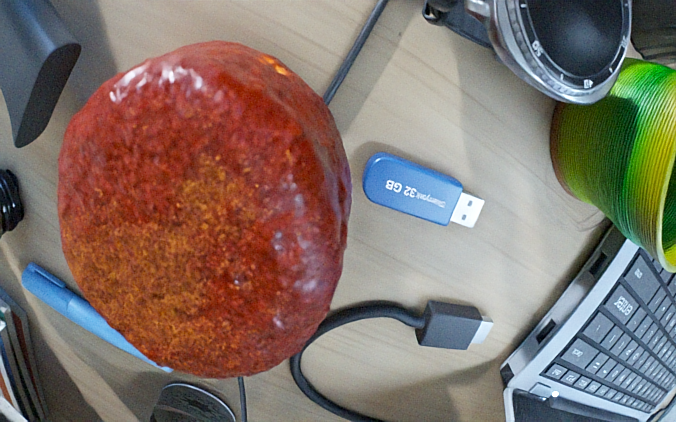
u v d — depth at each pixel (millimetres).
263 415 181
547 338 147
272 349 78
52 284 137
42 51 70
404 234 137
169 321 72
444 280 146
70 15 97
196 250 64
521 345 161
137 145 57
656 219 66
